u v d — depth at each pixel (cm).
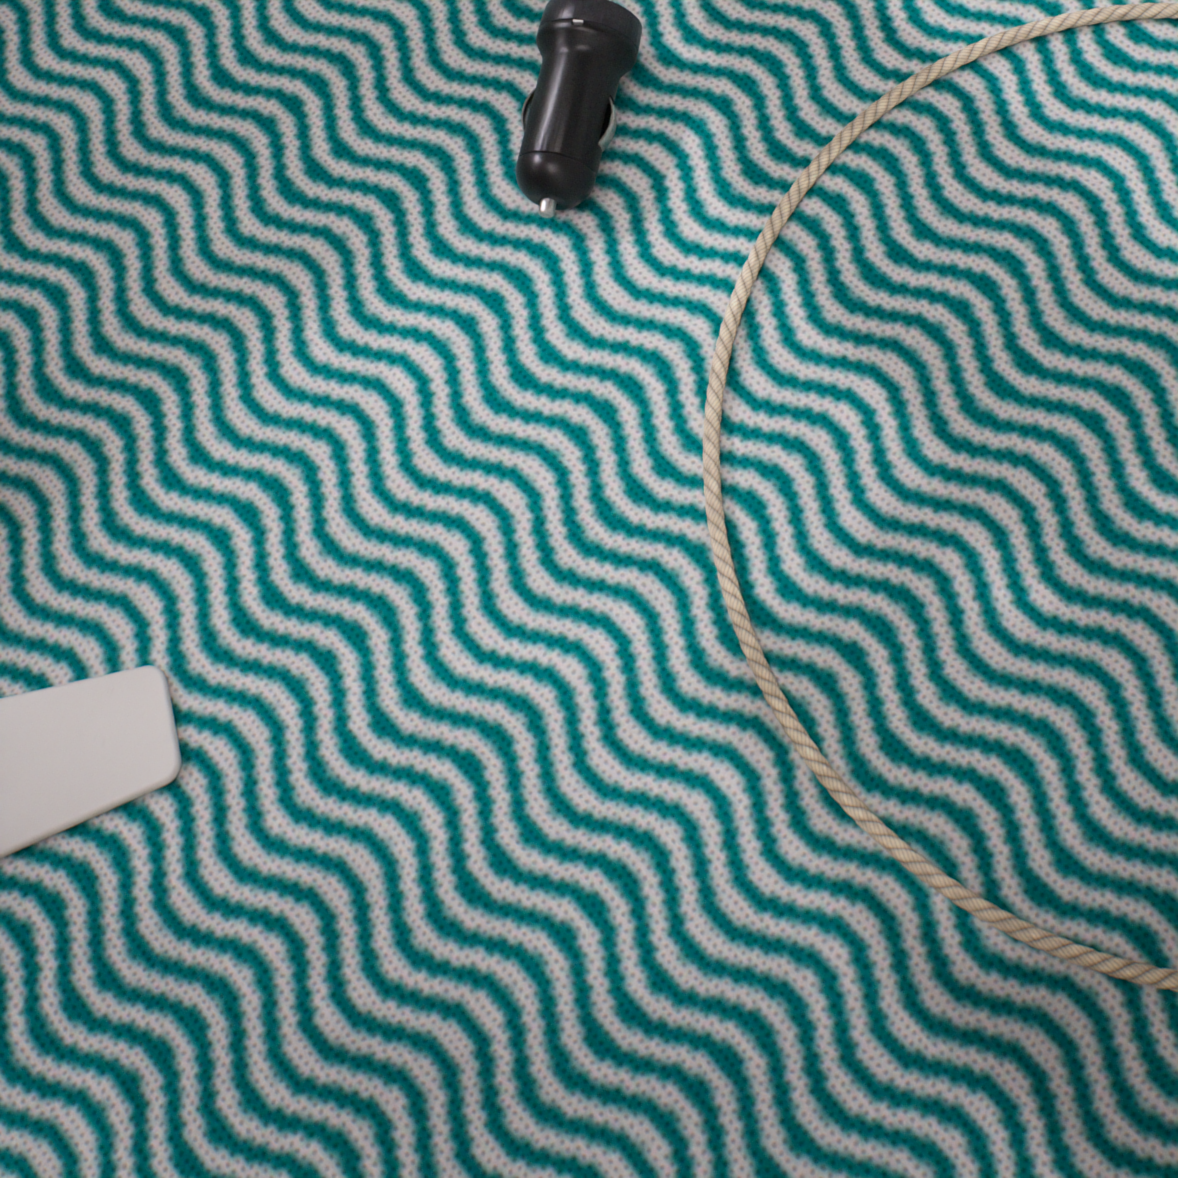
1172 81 59.0
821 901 49.6
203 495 56.7
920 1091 47.4
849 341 56.5
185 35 64.1
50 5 65.4
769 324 57.0
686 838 50.7
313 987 50.1
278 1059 49.5
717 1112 47.7
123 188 61.8
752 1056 48.2
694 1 62.4
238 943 50.9
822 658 52.4
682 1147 47.4
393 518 55.7
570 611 53.8
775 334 56.8
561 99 58.7
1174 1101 46.6
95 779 52.9
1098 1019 47.6
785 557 53.8
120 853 52.3
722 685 52.4
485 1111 48.3
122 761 53.1
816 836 50.3
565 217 59.4
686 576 53.9
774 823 50.6
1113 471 53.8
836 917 49.4
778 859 50.2
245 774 52.8
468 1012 49.4
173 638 54.8
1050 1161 46.4
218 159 61.8
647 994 49.1
